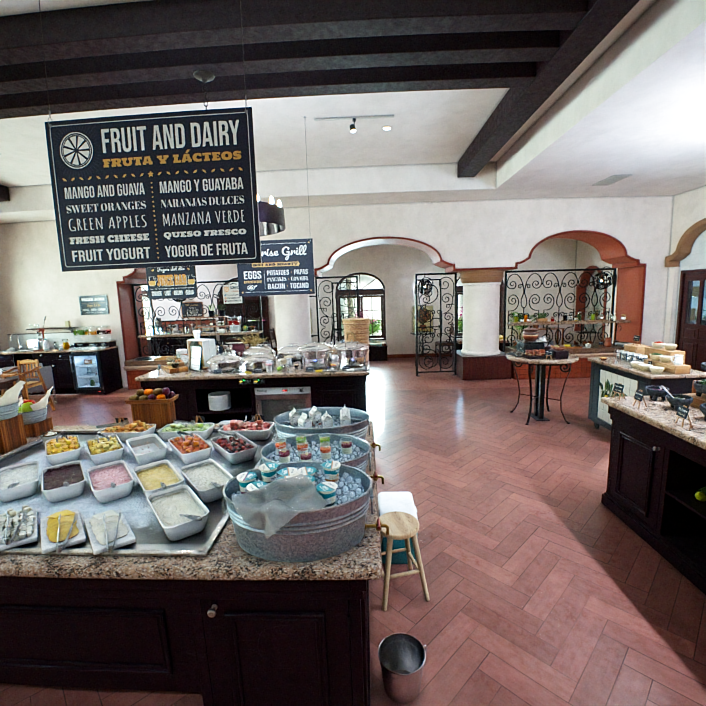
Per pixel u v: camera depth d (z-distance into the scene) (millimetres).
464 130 5303
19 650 1433
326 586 1322
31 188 6896
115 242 2024
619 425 3003
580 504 3217
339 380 4579
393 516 2374
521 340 5569
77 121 1936
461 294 10885
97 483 1822
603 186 6681
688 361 7345
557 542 2741
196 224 1999
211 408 4722
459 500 3366
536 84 3659
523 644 1944
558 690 1698
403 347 11023
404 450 4498
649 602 2160
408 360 10571
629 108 3746
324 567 1265
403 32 2891
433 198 7299
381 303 10983
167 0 2749
